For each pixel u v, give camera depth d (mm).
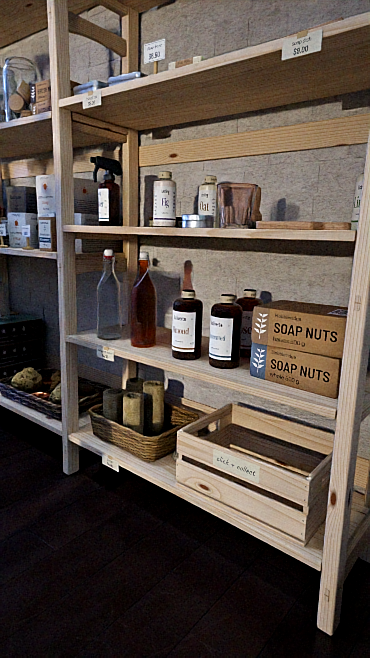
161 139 1364
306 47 744
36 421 1480
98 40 1253
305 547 909
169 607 929
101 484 1360
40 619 895
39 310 1935
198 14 1222
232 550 1097
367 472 1088
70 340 1293
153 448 1196
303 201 1104
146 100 1086
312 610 936
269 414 1197
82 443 1328
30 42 1707
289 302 1008
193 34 1243
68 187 1236
